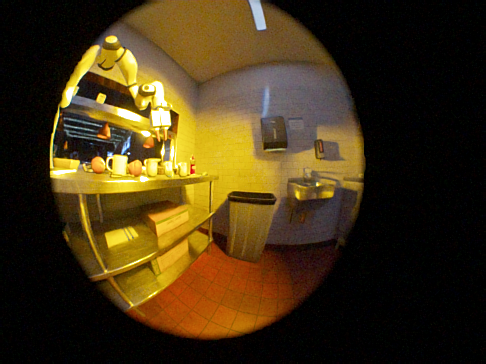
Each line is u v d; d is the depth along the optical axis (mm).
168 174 487
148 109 4137
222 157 1237
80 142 5053
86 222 92
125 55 176
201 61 1057
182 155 1274
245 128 1081
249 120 1053
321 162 517
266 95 914
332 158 409
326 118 431
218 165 1262
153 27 339
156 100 396
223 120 1259
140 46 446
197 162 1464
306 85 542
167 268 424
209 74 1337
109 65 160
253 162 1011
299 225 601
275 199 616
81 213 83
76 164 175
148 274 316
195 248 708
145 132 890
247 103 1067
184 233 523
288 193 714
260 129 974
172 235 482
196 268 634
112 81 378
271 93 872
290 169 759
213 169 1300
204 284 449
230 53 872
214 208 1246
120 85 471
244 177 1059
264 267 525
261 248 620
